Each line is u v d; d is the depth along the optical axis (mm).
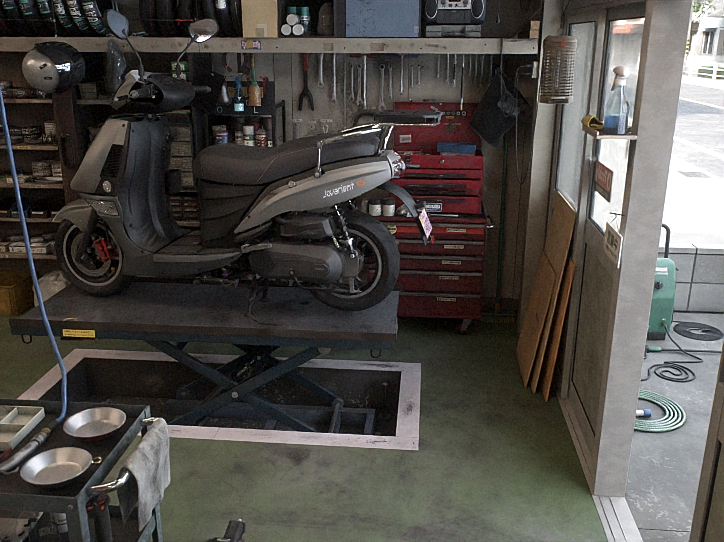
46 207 4523
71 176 4198
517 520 2656
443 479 2902
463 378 3770
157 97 3223
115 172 3190
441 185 4026
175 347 3330
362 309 3301
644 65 2308
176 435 3219
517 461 3028
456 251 4104
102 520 1786
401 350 4109
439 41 3787
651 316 4203
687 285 4656
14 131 4388
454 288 4174
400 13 3765
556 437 3212
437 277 4163
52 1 3922
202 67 3934
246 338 3155
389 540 2548
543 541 2545
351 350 4107
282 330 3123
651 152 2379
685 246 4599
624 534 2576
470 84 4260
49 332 1929
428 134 4342
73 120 4093
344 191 3009
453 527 2617
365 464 3003
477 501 2765
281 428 3743
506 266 4585
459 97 4289
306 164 3016
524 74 3859
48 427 1759
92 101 4091
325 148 2992
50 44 3757
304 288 3173
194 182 4162
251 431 3254
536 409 3456
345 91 4334
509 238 4527
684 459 3046
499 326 4458
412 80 4274
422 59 4242
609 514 2689
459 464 3005
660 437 3215
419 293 4183
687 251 4580
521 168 4385
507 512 2701
